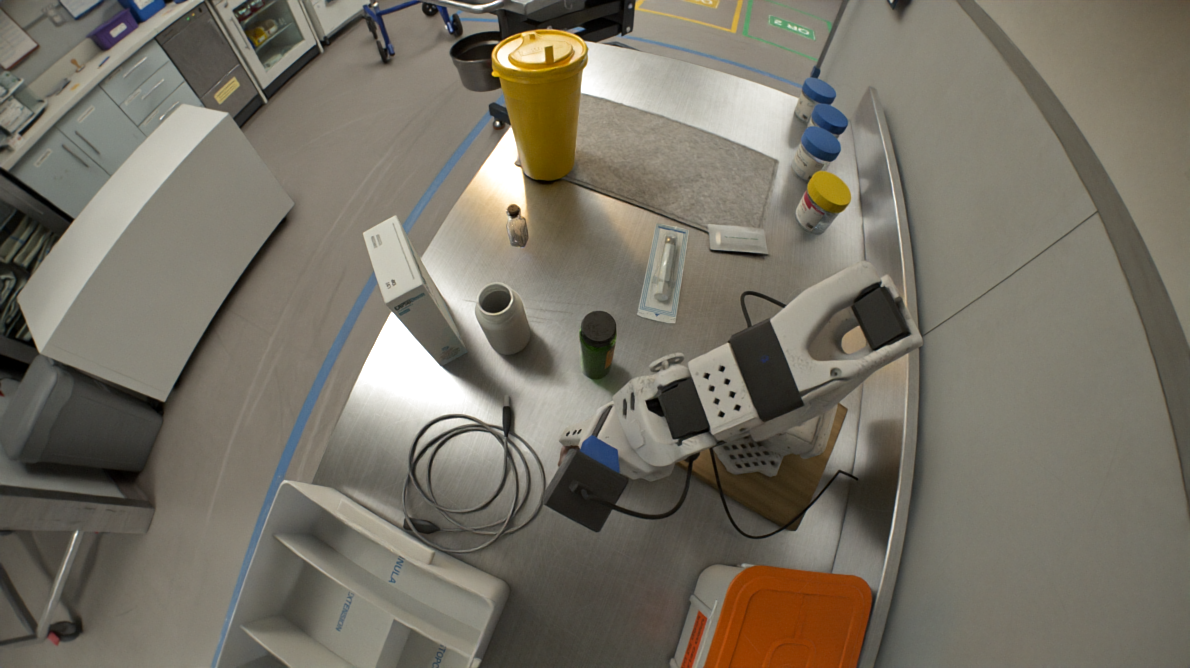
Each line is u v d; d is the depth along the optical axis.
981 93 0.325
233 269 1.399
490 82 1.189
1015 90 0.266
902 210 0.449
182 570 0.971
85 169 1.094
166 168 0.966
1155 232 0.127
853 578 0.247
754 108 0.650
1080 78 0.183
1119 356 0.146
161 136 1.062
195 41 1.402
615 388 0.438
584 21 1.361
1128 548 0.108
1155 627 0.079
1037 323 0.228
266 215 1.477
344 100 2.048
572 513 0.250
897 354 0.192
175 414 1.229
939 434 0.327
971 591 0.208
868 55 0.705
